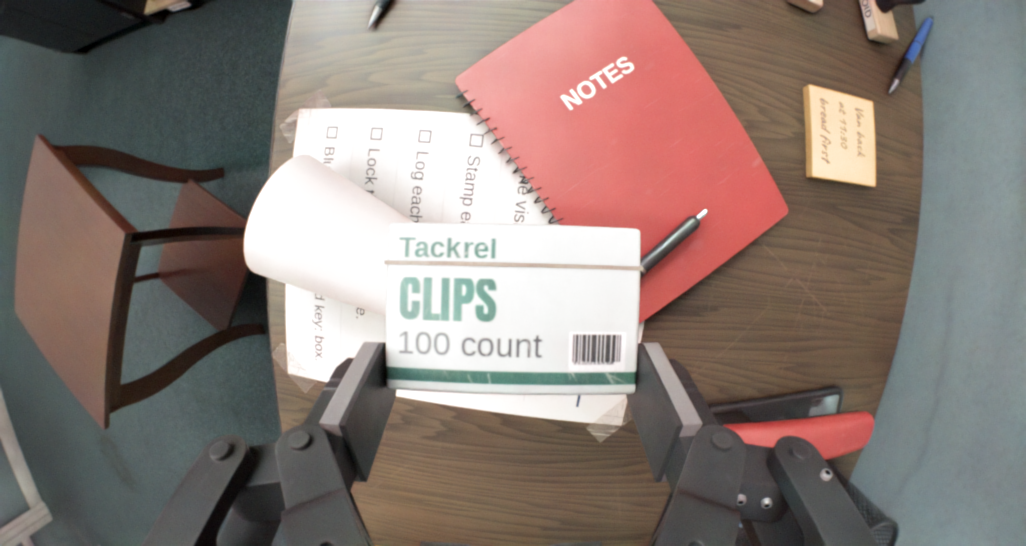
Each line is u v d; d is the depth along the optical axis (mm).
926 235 254
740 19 227
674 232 234
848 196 246
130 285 481
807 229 253
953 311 219
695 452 72
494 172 255
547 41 227
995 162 168
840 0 215
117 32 900
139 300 1092
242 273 884
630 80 229
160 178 744
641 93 231
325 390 94
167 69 936
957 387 204
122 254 423
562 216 247
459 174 256
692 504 56
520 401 284
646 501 298
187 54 927
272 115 965
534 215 260
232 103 959
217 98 956
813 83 232
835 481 60
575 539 308
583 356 109
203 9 896
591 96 232
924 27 202
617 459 291
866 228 250
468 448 293
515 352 109
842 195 246
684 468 68
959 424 194
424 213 262
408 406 289
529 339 109
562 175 243
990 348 175
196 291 899
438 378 108
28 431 1342
